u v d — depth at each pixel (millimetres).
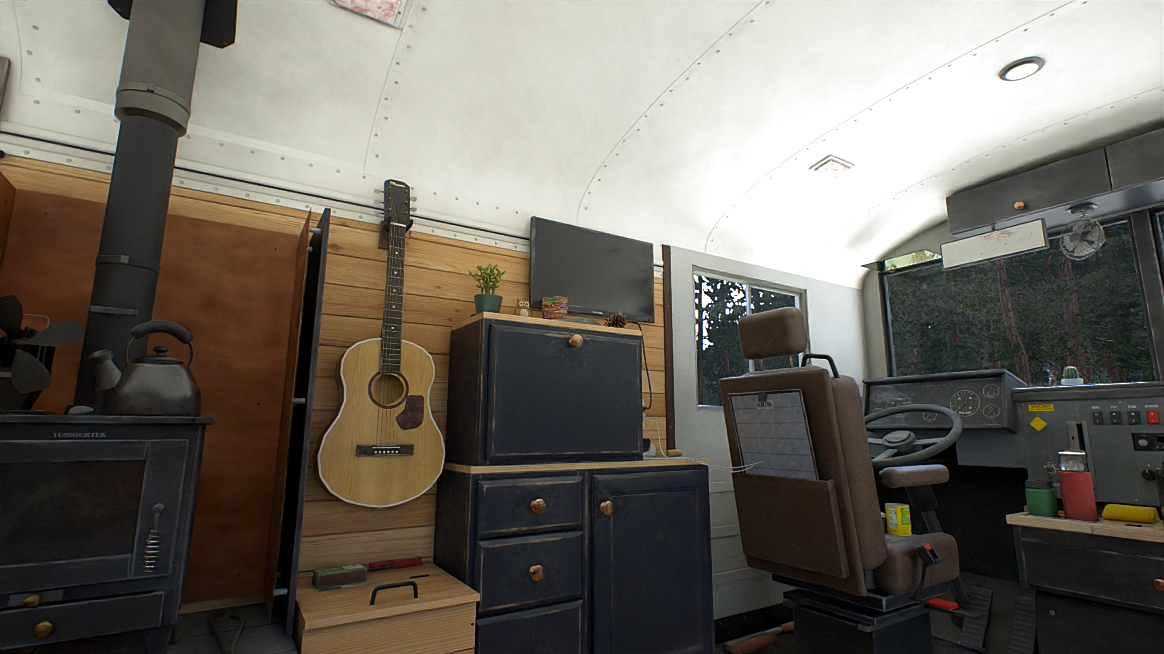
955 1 1462
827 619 1853
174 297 1408
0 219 1215
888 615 1743
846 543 1646
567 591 1580
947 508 2570
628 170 2100
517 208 2028
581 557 1623
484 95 1694
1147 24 1530
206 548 1367
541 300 1943
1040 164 2343
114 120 1425
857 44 1619
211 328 1441
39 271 1279
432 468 1574
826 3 1467
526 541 1537
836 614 1864
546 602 1546
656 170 2130
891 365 3013
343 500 1440
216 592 1365
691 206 2352
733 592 2309
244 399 1456
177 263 1423
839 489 1656
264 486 1451
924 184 2461
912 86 1813
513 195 2015
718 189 2300
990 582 2383
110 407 960
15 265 1259
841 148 2148
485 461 1529
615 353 1797
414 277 1784
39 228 1290
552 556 1572
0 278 1242
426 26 1460
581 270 2054
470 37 1506
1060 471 1831
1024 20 1528
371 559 1593
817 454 1711
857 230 2787
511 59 1589
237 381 1454
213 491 1392
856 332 3076
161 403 982
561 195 2098
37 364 934
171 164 1210
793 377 1767
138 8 1198
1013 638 2092
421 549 1671
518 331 1621
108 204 1136
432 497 1711
